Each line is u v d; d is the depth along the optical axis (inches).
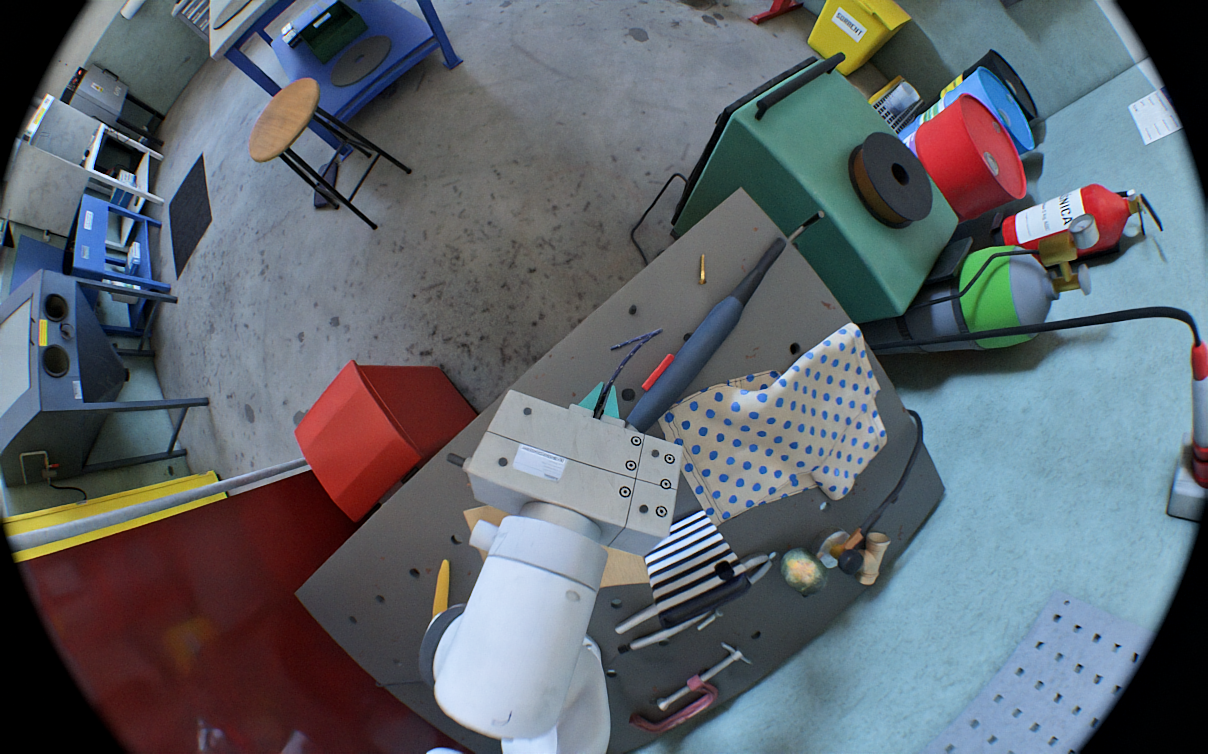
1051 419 11.37
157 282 46.59
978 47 27.32
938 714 5.98
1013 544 9.51
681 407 16.73
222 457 49.84
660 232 51.54
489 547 8.19
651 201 51.74
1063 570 5.33
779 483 16.44
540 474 8.99
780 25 53.81
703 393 16.75
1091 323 5.42
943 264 20.81
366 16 45.47
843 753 7.88
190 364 50.66
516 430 9.77
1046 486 9.42
